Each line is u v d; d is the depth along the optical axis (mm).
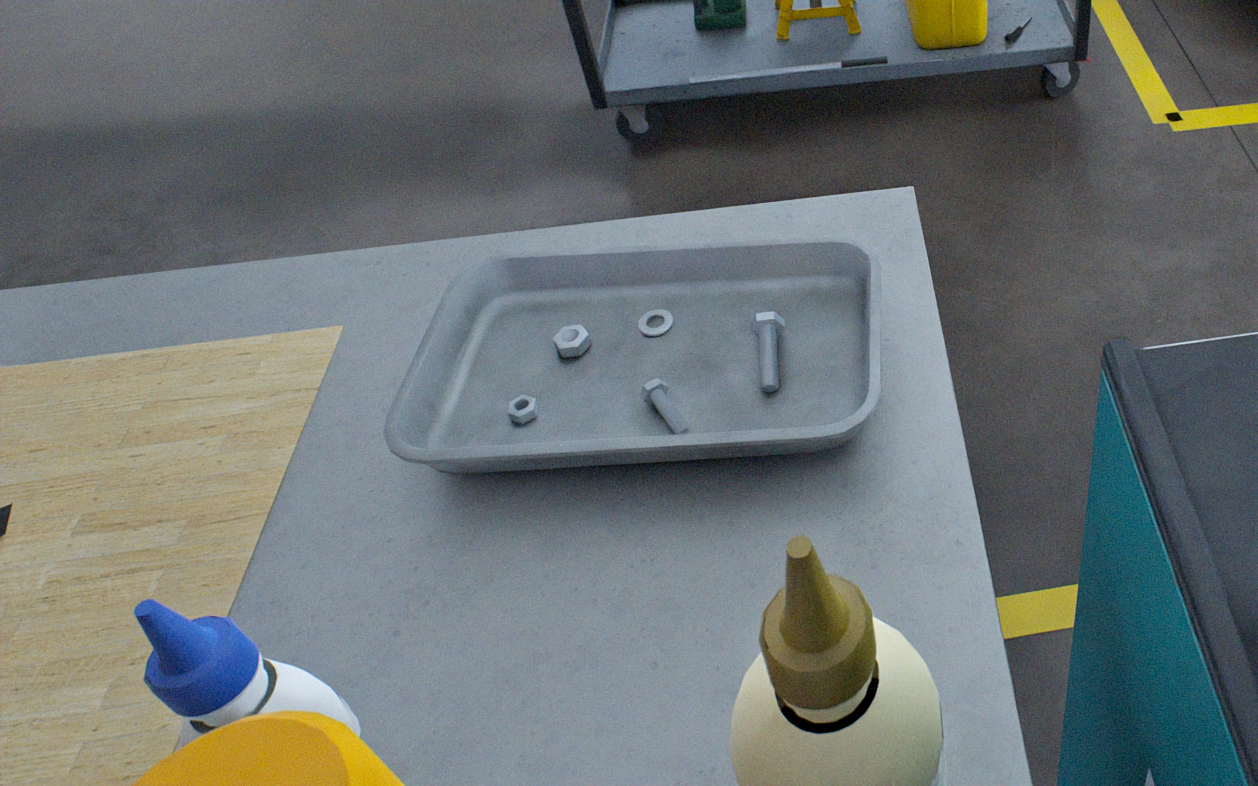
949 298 1879
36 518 513
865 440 548
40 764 424
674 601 479
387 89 2405
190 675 362
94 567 492
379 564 494
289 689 396
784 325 583
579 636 466
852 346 584
